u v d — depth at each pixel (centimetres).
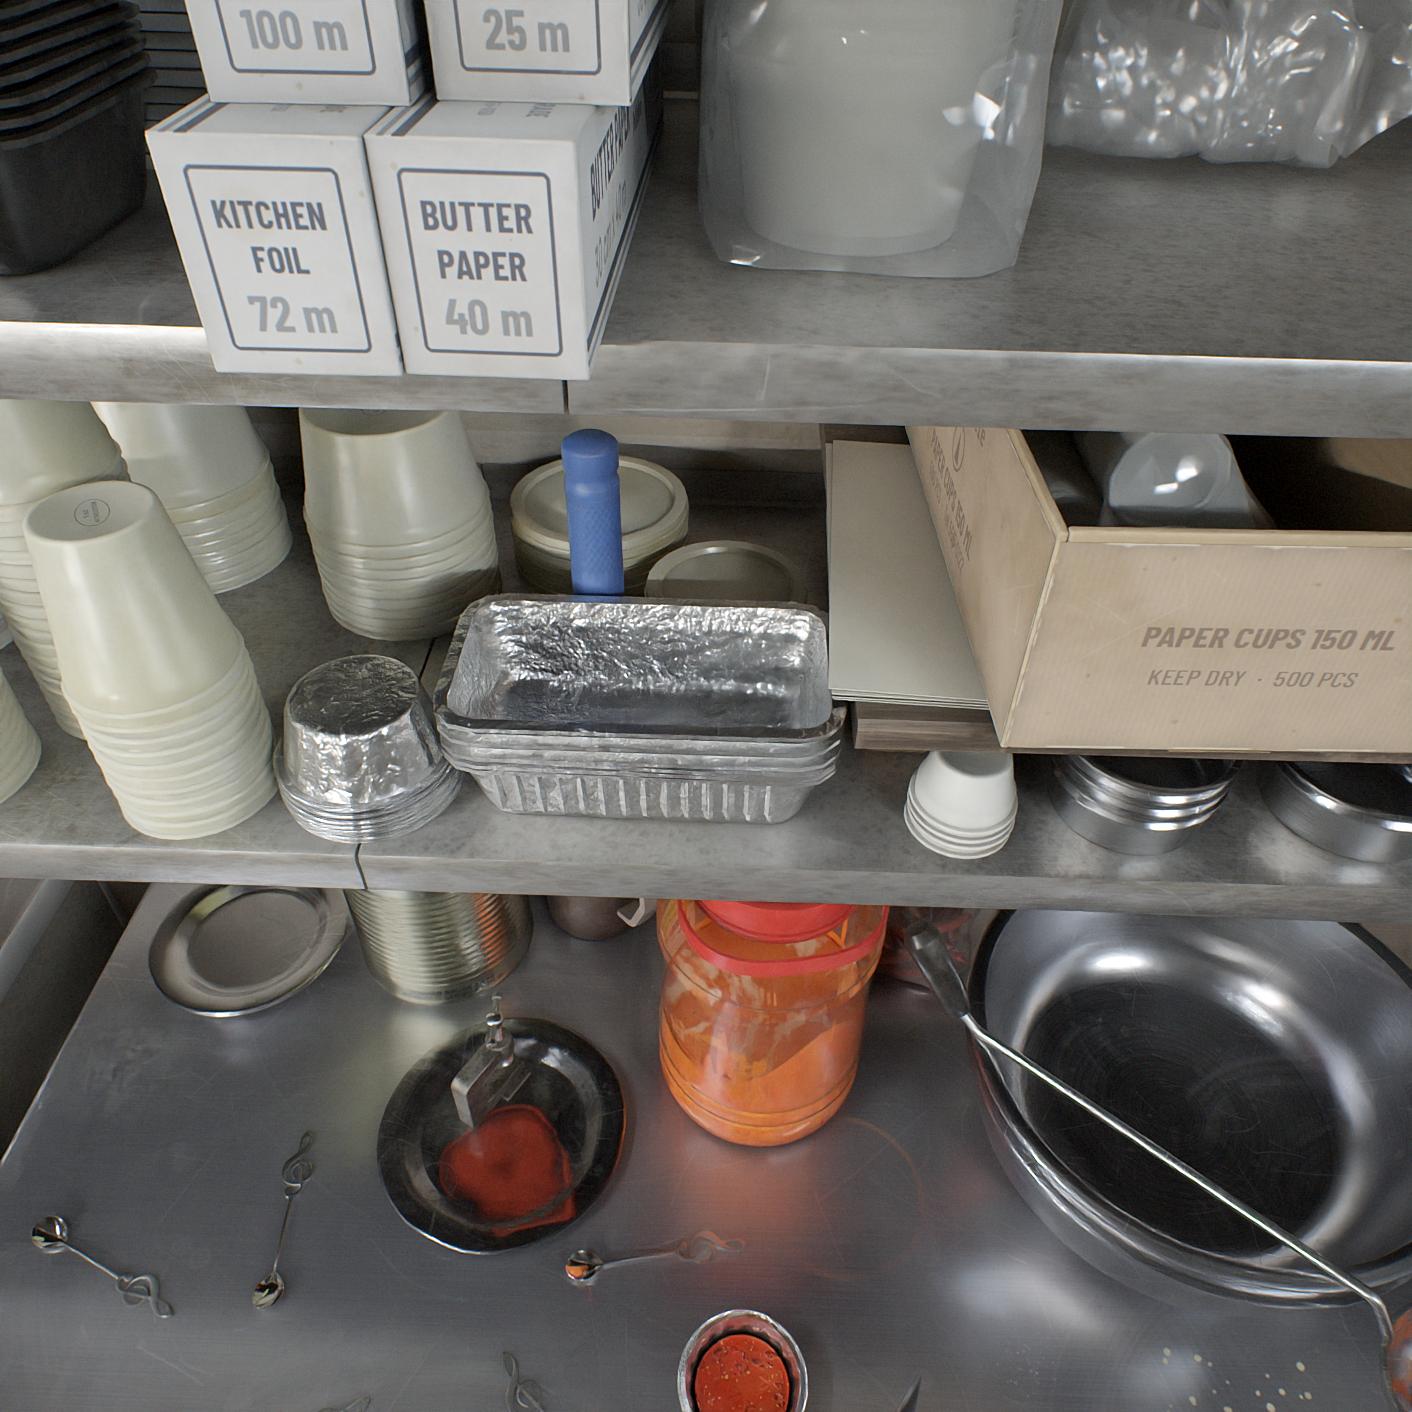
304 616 70.7
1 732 57.0
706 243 44.3
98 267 40.8
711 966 85.5
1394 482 52.2
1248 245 45.4
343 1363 72.5
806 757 52.5
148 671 49.5
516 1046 89.9
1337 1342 74.7
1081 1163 80.6
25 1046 102.4
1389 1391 60.4
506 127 30.4
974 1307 76.0
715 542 70.5
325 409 63.5
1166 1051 87.4
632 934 99.8
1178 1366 73.4
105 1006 93.0
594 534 57.6
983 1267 78.0
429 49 34.0
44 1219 78.5
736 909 67.8
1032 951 89.0
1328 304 40.4
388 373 33.8
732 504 82.5
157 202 47.0
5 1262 77.0
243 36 30.7
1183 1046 87.7
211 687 51.9
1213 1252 75.5
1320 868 55.9
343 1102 86.7
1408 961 99.2
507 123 30.7
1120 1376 72.8
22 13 35.1
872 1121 86.4
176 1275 76.6
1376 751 49.4
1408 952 100.0
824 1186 82.3
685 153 54.7
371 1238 78.7
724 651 59.9
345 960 97.0
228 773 54.7
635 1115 86.4
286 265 31.6
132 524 46.8
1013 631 47.4
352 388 38.2
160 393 38.5
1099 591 43.4
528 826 57.0
